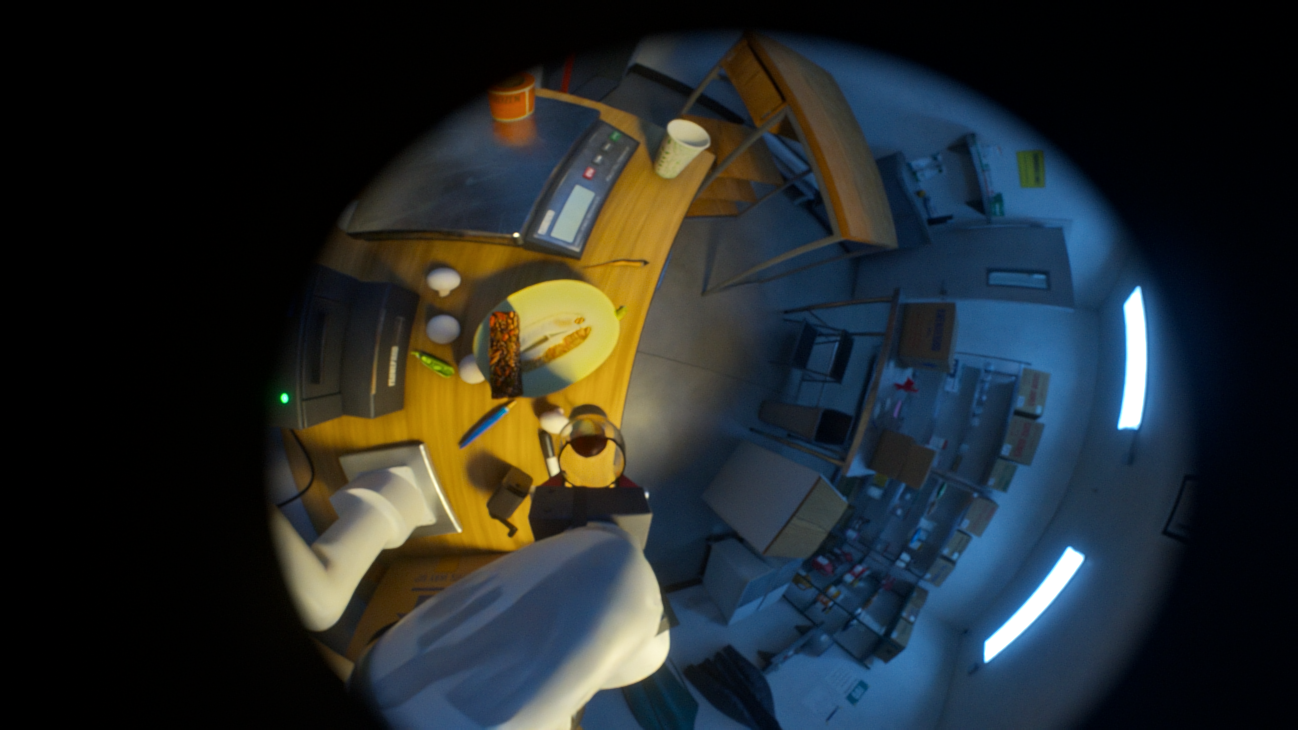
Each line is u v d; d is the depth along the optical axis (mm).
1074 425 930
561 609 54
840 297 1870
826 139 241
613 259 274
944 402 2143
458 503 256
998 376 1596
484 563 281
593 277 273
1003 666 556
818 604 1915
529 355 219
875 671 1216
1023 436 1232
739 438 1804
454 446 235
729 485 1654
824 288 1707
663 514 1654
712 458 1725
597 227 231
